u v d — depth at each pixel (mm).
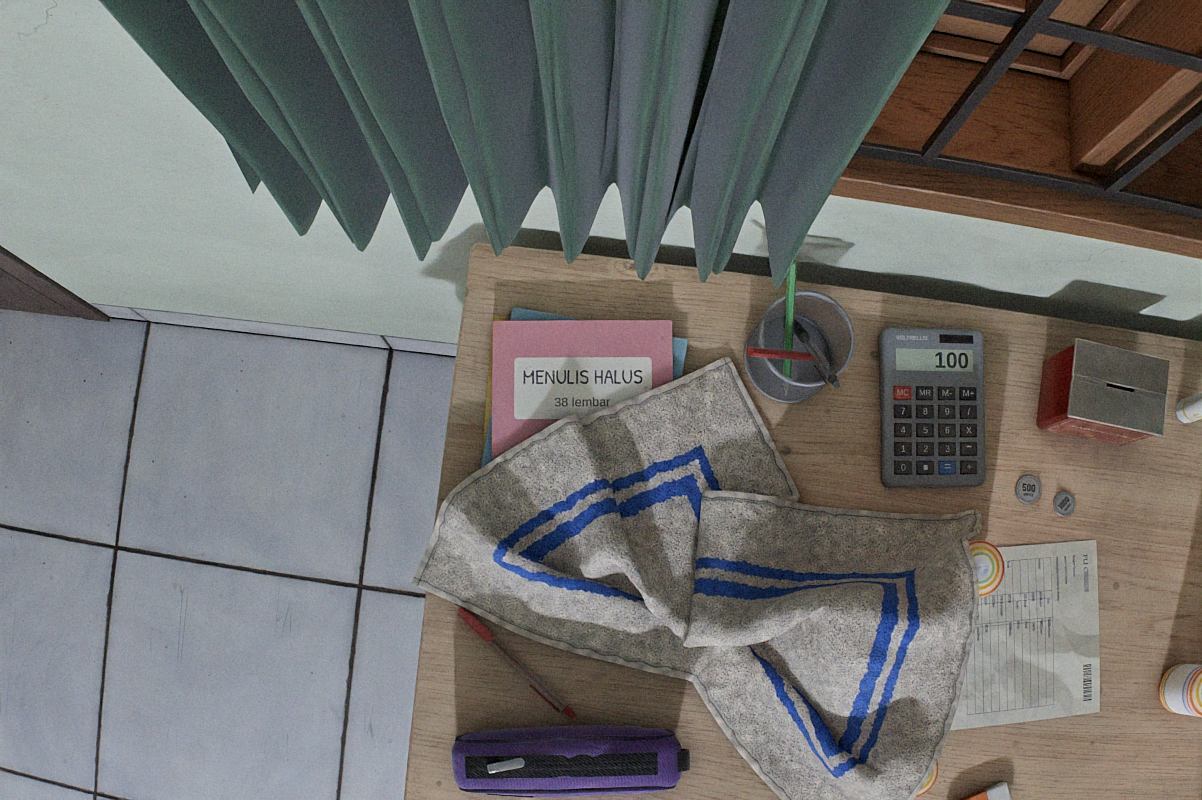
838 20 579
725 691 1086
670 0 479
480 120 652
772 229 871
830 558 1113
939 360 1129
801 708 1069
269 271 1459
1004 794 1075
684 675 1073
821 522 1119
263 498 1852
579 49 576
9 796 1766
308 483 1857
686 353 1144
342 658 1818
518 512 1101
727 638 1057
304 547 1843
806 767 1081
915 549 1114
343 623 1827
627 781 1034
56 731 1786
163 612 1822
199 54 616
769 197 865
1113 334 1156
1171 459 1138
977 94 755
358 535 1847
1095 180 912
